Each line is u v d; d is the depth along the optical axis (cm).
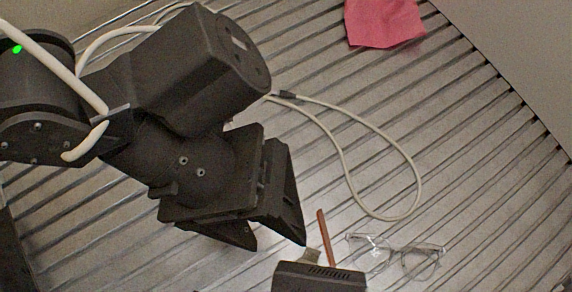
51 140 22.3
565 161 64.6
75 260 56.8
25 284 51.2
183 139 30.6
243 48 27.5
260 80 27.3
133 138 26.3
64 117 21.8
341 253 58.3
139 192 62.4
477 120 67.7
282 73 70.9
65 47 24.3
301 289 30.0
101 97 24.4
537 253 58.9
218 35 25.0
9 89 20.3
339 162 64.2
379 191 62.3
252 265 58.6
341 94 69.3
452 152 65.1
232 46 26.1
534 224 61.0
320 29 75.3
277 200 34.7
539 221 61.2
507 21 64.1
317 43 73.8
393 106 68.5
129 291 55.3
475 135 66.5
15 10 66.9
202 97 25.7
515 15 61.8
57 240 58.8
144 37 74.3
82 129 22.7
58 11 74.0
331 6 77.7
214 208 33.5
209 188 32.9
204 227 38.2
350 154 64.8
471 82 71.0
